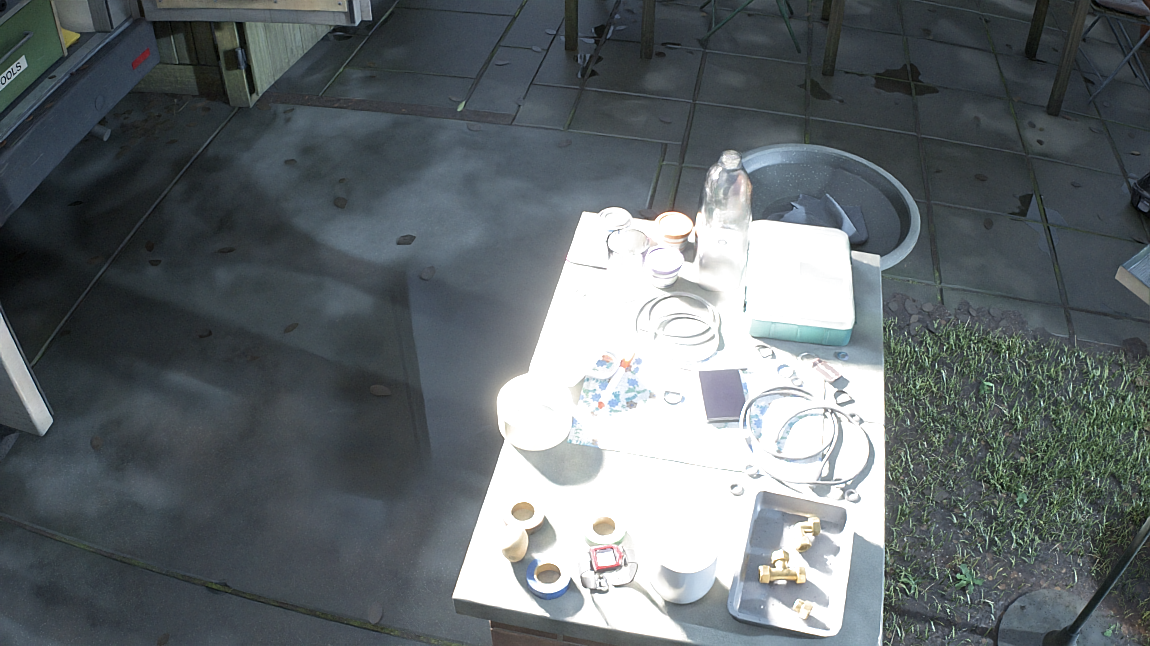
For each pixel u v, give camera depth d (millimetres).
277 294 2969
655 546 1325
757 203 2223
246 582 2223
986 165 3522
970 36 4342
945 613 2157
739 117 3719
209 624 2134
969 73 4062
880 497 1436
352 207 3292
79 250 3143
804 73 3993
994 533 2318
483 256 3099
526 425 1479
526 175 3422
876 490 1446
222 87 3838
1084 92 4009
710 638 1270
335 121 3701
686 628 1282
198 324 2871
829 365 1630
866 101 3837
